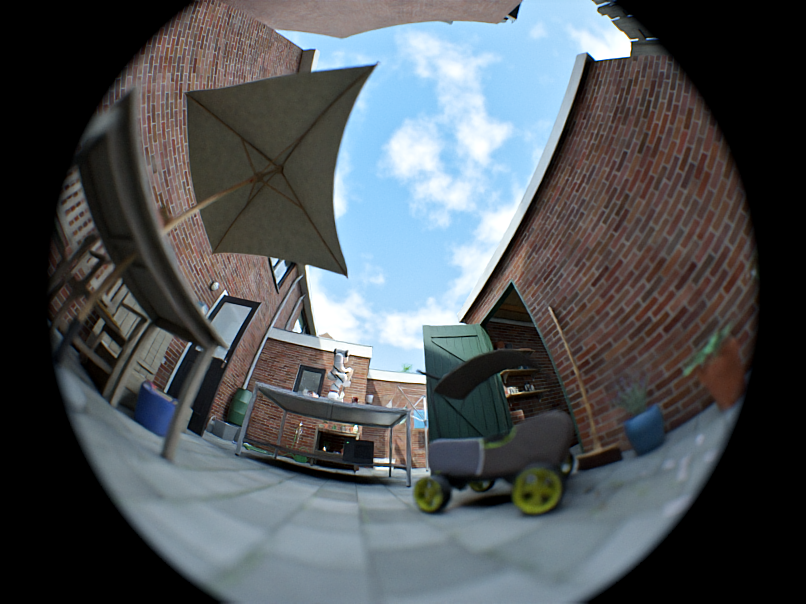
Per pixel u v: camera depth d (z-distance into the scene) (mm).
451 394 1338
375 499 888
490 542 252
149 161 590
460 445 883
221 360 1782
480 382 1424
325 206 1468
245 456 1255
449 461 862
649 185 506
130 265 355
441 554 235
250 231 1615
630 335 691
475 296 2794
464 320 3245
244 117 892
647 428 309
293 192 1612
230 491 365
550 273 1524
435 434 1629
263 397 3180
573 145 1121
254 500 394
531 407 2057
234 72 940
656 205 488
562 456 493
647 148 424
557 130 1212
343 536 327
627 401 527
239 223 1608
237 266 2767
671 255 428
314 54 1888
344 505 681
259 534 187
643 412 392
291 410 2585
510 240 2116
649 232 574
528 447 624
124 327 617
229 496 319
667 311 452
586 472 519
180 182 1122
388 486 1408
